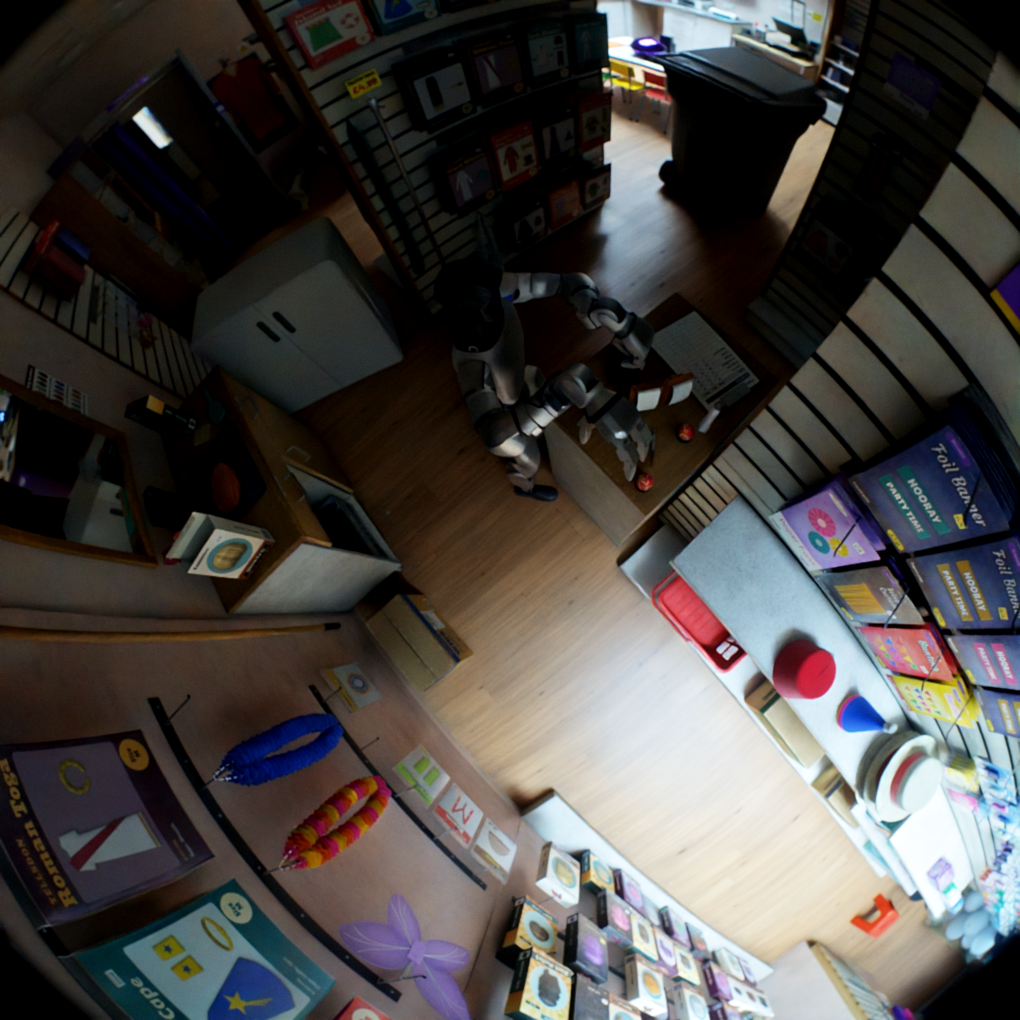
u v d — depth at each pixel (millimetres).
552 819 1505
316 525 1276
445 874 898
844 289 1352
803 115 1214
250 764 645
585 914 1102
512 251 2252
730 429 1030
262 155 2813
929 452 330
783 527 785
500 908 890
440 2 695
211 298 1517
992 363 214
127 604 740
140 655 670
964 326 229
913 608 491
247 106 2164
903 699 634
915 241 226
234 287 1494
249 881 459
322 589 1479
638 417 695
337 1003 297
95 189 1118
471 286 714
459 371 880
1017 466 229
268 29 520
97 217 1066
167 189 1824
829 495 581
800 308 1691
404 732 1432
